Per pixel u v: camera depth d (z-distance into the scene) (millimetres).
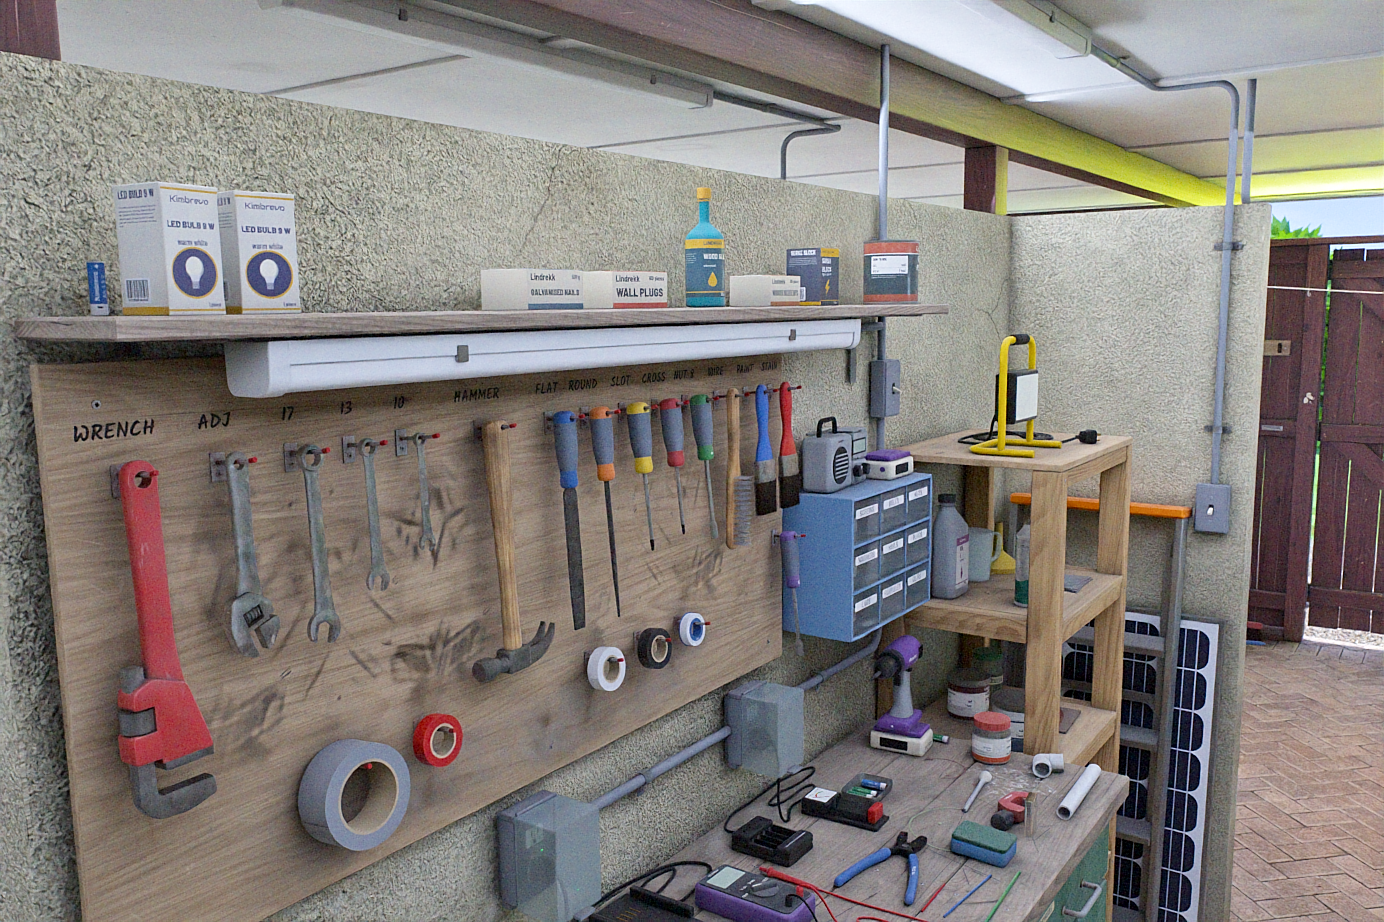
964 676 2693
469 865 1524
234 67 2457
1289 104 3099
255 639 1182
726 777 2052
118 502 1052
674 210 1794
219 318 975
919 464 2588
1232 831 2960
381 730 1329
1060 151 3360
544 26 1642
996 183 2966
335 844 1224
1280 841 3806
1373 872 3594
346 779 1221
